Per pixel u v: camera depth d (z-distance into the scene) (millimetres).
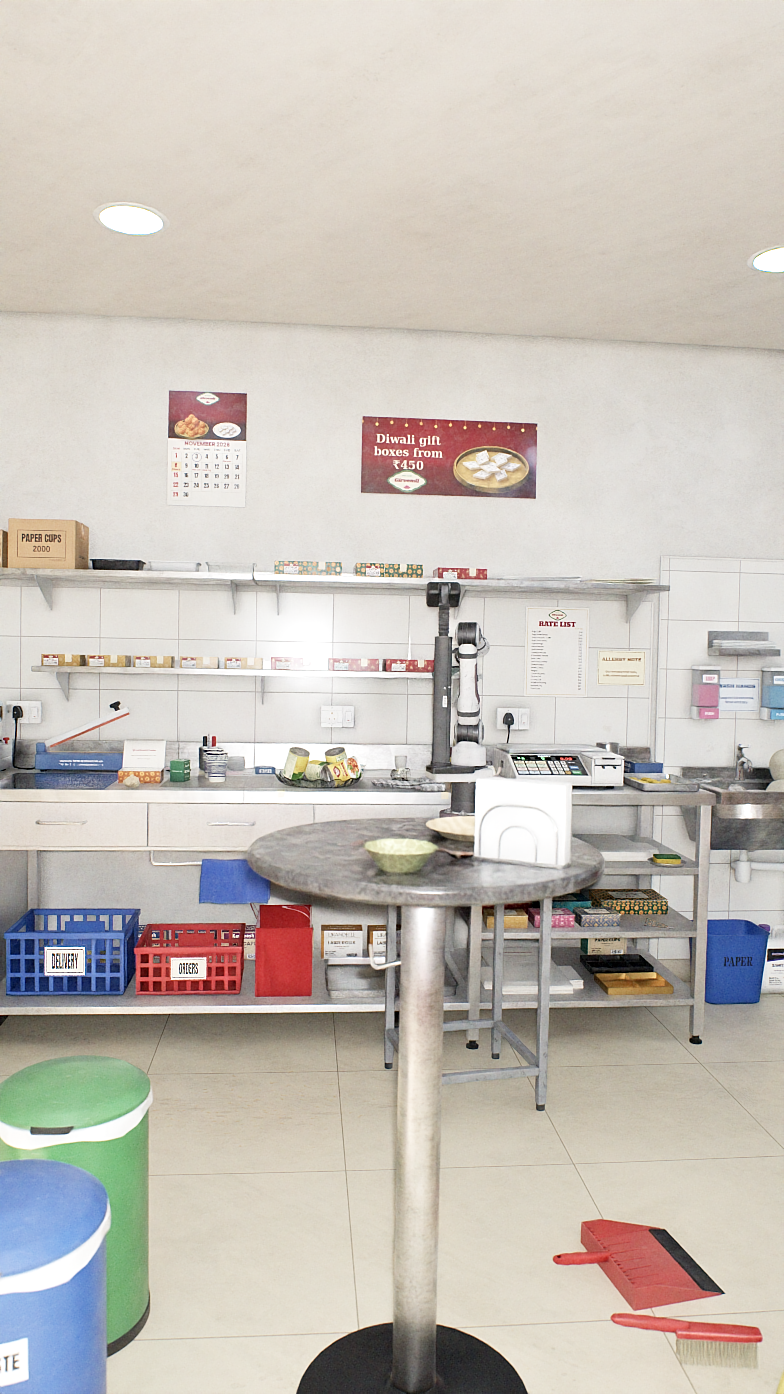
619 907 3492
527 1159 2519
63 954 3208
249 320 3692
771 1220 2247
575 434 3832
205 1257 2074
